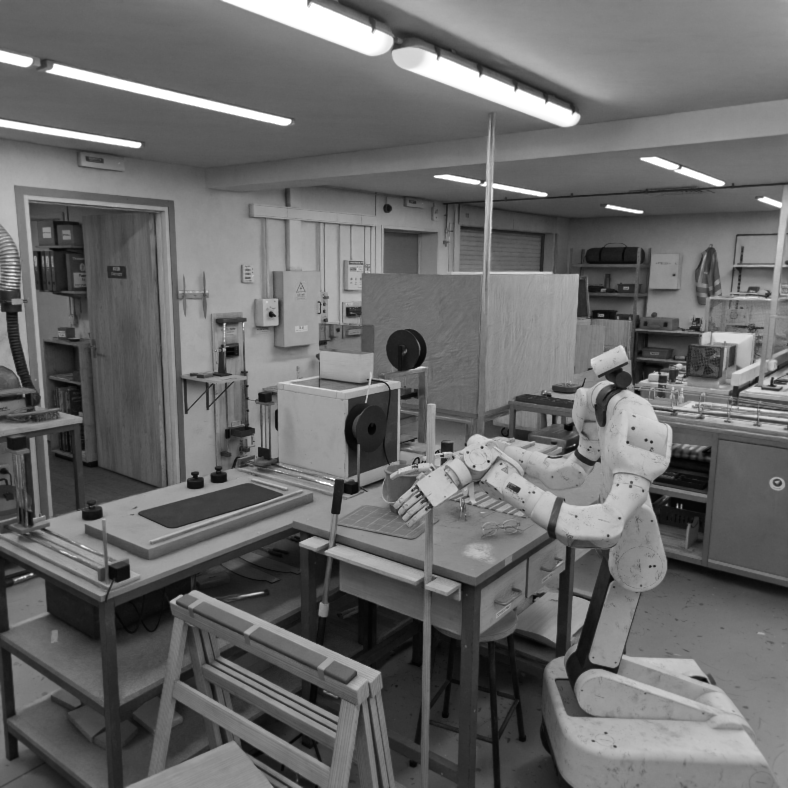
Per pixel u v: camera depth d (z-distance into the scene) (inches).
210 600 80.57
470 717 82.64
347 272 258.74
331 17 73.17
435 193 271.60
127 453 225.05
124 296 214.39
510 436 179.59
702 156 178.42
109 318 221.44
